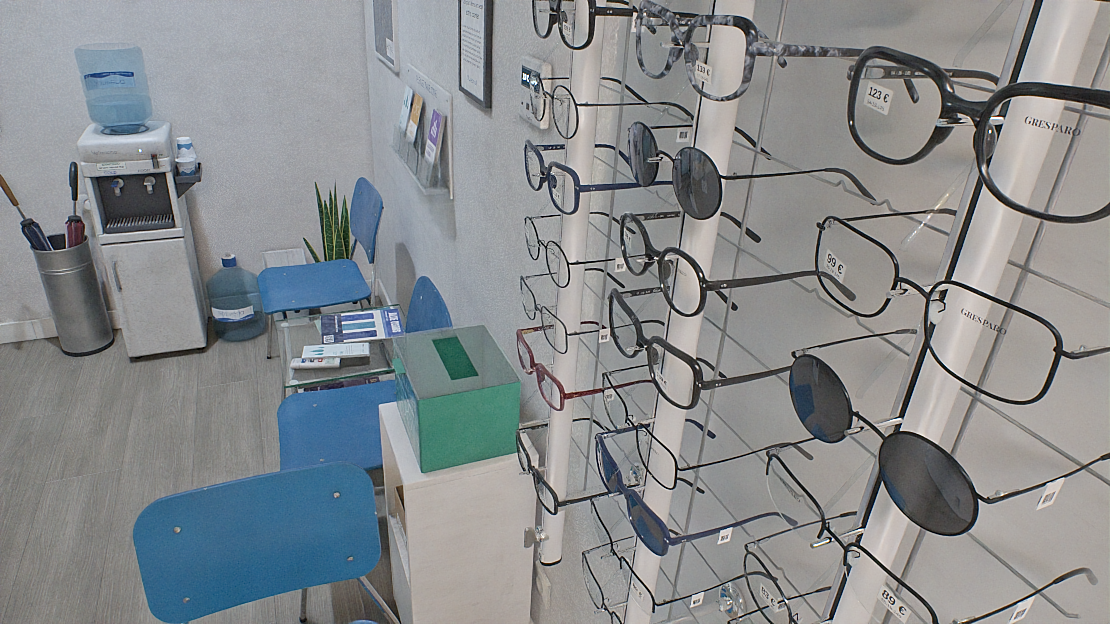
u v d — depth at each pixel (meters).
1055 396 0.420
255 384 2.931
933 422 0.348
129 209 2.846
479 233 1.853
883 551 0.389
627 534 1.023
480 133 1.730
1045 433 0.429
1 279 2.991
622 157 0.802
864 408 0.566
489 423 1.488
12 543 2.104
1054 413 0.422
